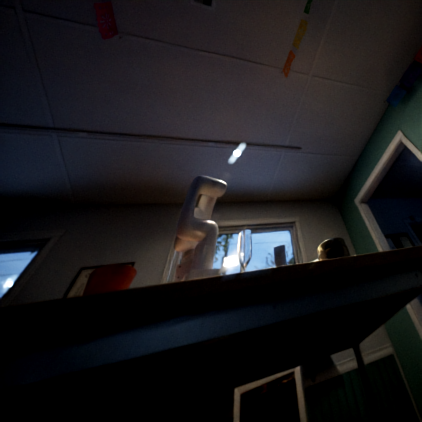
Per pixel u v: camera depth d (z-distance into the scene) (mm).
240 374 922
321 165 3161
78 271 1970
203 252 767
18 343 430
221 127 2375
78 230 2233
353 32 2184
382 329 2314
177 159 2449
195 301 541
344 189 3506
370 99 2724
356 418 1732
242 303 592
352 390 1857
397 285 769
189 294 535
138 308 488
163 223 2544
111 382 688
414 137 2387
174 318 527
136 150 2256
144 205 2654
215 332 529
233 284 580
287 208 3267
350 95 2606
